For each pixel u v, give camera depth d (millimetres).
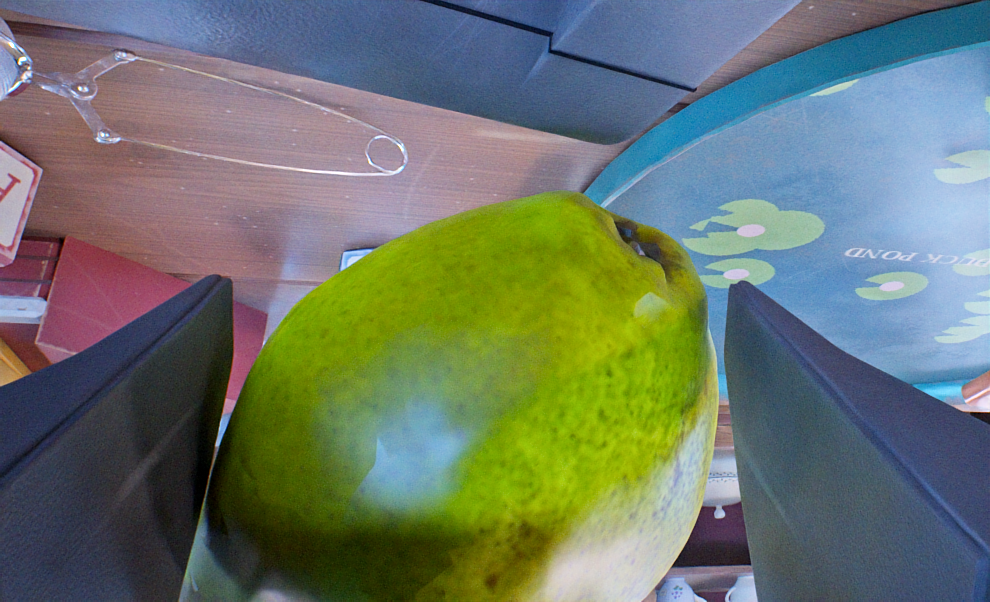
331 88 341
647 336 119
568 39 86
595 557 115
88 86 301
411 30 86
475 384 107
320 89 341
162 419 101
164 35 87
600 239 120
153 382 98
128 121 351
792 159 397
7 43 276
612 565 118
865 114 370
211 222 423
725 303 533
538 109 99
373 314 110
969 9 316
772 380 117
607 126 103
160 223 421
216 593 112
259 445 107
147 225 422
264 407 109
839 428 98
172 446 104
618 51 88
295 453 105
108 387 90
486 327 109
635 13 82
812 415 105
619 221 139
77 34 310
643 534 121
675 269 132
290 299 503
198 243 440
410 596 104
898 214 449
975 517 78
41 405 84
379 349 108
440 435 104
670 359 122
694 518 136
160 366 100
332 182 399
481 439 105
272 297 499
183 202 406
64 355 414
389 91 98
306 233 438
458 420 105
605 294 116
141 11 82
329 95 345
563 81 94
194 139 364
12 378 447
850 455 95
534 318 111
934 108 370
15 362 449
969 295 546
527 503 107
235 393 485
